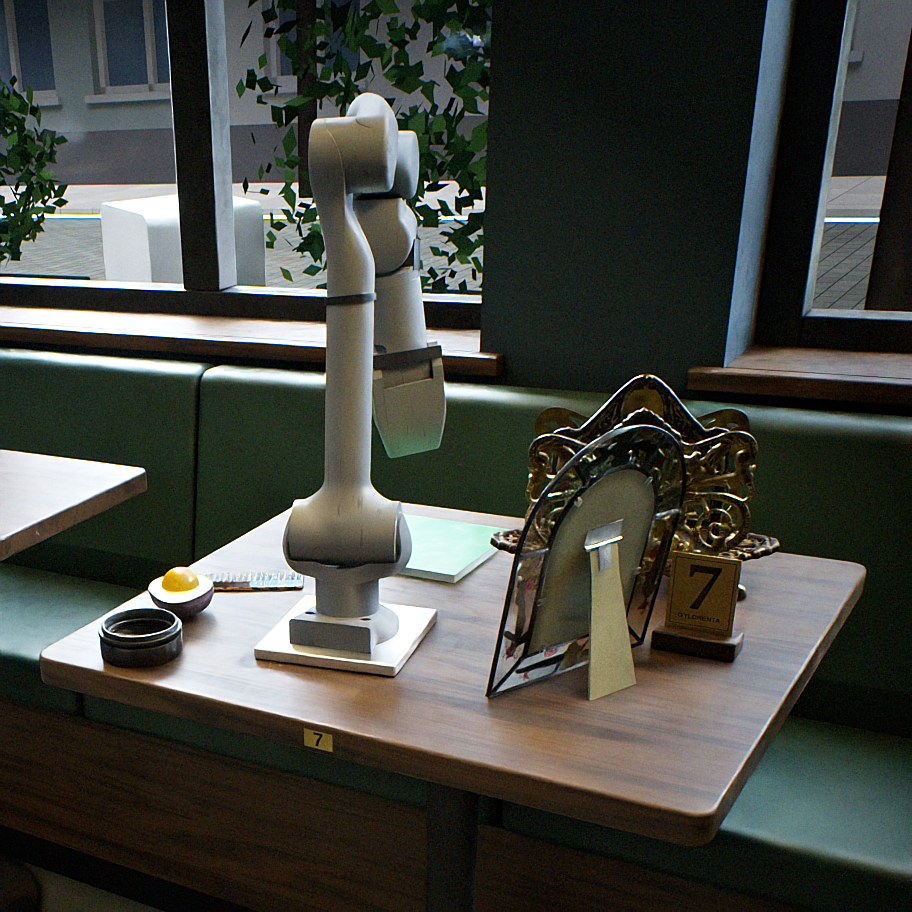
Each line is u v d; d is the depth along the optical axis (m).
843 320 1.812
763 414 1.706
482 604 1.445
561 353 1.903
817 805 1.574
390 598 1.479
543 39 1.745
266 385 2.100
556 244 1.844
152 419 2.242
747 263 1.770
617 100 1.724
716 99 1.659
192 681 1.323
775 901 1.544
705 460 1.345
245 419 2.136
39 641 2.184
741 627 1.344
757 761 1.151
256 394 2.113
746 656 1.284
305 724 1.230
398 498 2.017
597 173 1.775
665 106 1.695
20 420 2.410
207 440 2.189
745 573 1.470
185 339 2.230
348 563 1.324
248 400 2.124
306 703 1.262
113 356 2.318
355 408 1.273
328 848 1.938
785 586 1.430
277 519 1.750
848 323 1.810
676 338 1.804
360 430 1.281
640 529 1.217
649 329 1.820
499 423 1.895
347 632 1.320
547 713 1.209
